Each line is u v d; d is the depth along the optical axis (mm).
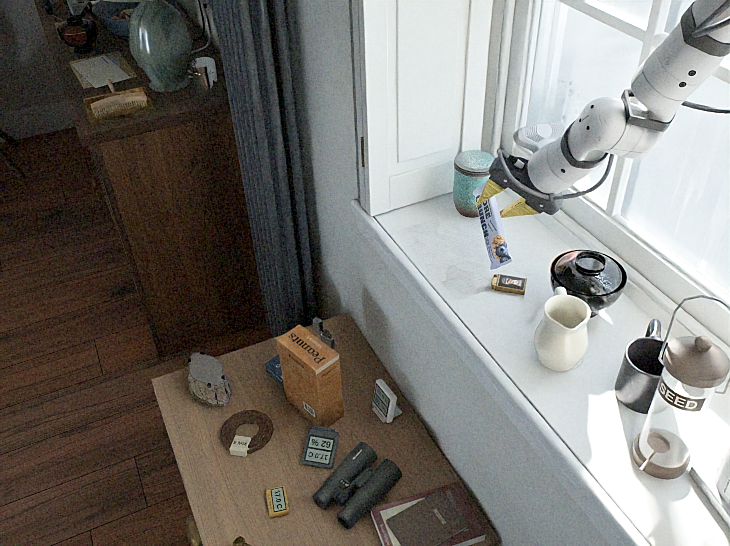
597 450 1011
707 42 789
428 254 1367
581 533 1065
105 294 2748
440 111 1384
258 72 1542
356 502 1384
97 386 2385
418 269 1338
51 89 3679
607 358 1146
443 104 1378
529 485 1180
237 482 1476
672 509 937
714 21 773
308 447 1503
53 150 3629
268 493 1439
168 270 2277
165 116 1977
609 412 1062
